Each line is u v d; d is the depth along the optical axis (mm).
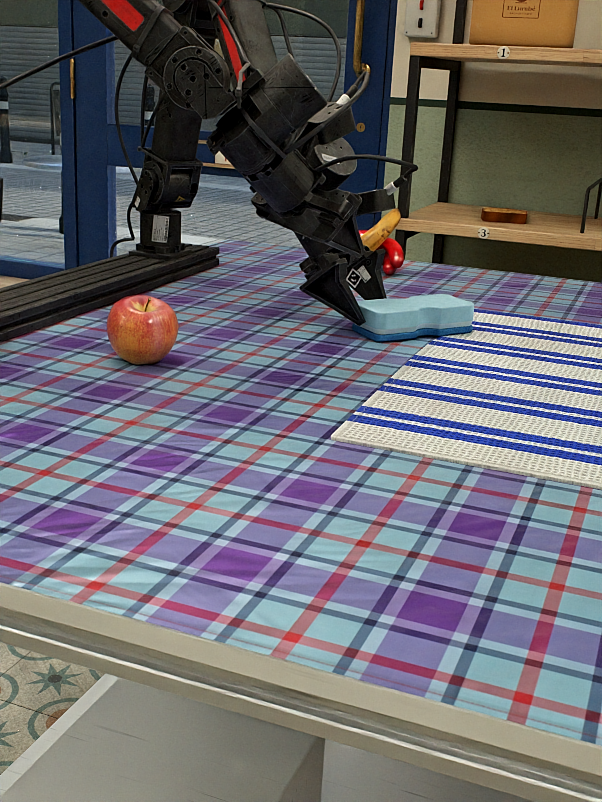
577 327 1271
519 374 1053
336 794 1319
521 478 784
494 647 547
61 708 1832
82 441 814
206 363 1046
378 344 1155
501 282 1550
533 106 2324
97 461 775
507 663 533
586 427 899
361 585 607
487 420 905
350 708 531
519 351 1143
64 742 1097
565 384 1026
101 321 1194
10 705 1833
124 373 998
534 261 2425
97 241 3005
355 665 524
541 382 1029
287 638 546
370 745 533
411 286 1486
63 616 578
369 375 1033
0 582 591
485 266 2475
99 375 988
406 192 2113
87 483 733
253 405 923
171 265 1419
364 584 608
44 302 1147
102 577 601
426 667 526
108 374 993
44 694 1870
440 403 946
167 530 666
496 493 753
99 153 2916
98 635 585
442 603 591
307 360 1076
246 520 686
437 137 2430
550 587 616
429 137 2438
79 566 612
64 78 2884
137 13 939
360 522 692
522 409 940
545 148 2340
